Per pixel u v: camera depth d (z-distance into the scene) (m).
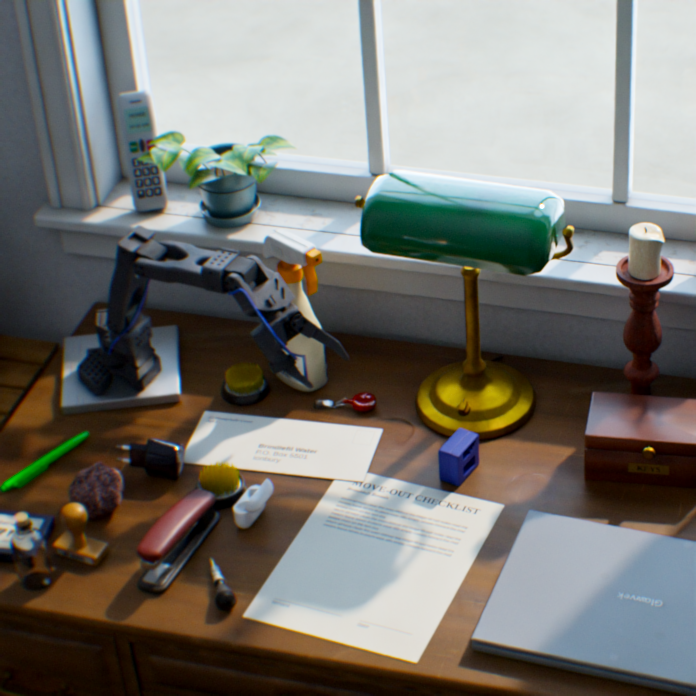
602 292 2.309
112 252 2.491
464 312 2.434
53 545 2.102
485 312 2.426
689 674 1.925
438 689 1.967
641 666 1.935
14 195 2.486
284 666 2.024
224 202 2.385
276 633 2.009
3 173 2.467
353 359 2.423
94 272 2.537
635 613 2.001
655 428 2.189
